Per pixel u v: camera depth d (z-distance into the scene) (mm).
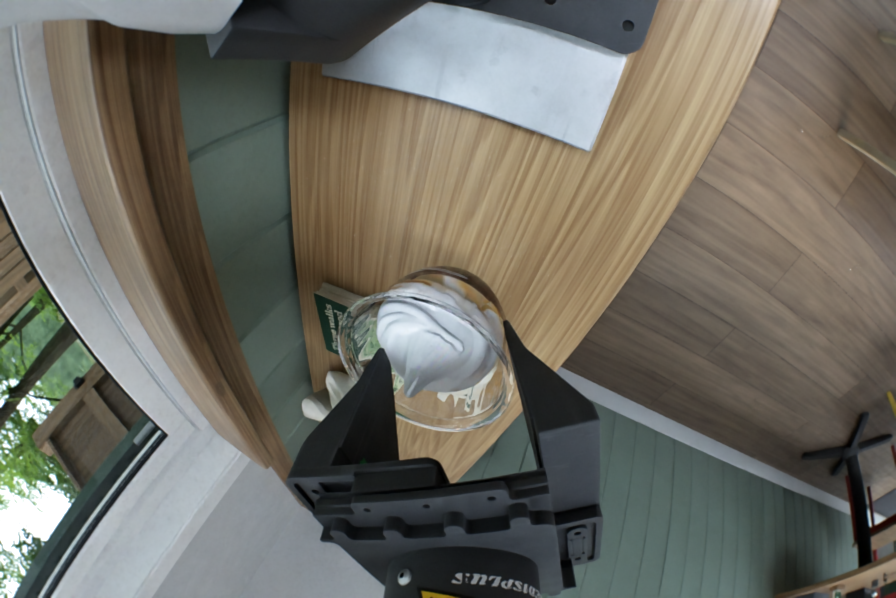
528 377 131
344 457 126
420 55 182
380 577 116
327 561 796
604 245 232
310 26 70
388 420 170
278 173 306
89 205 160
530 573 97
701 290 975
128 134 116
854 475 809
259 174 283
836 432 957
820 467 1103
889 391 705
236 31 55
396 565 102
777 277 813
